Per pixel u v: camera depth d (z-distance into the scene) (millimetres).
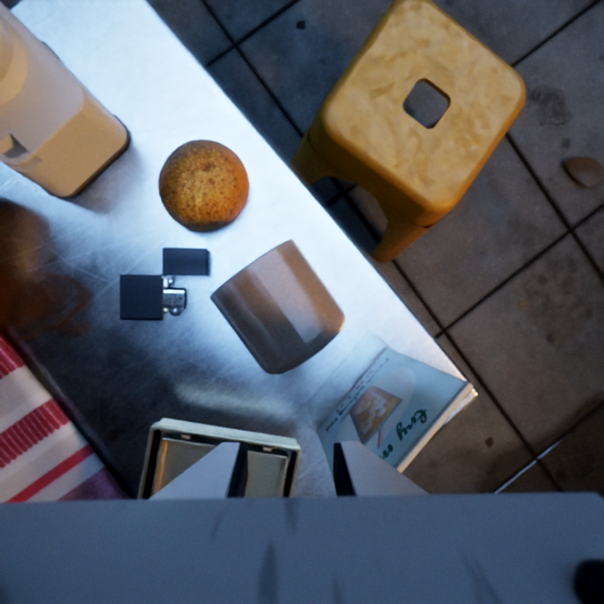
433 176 589
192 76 341
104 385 345
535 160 945
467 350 951
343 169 638
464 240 939
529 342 964
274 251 279
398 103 581
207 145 316
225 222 333
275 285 276
